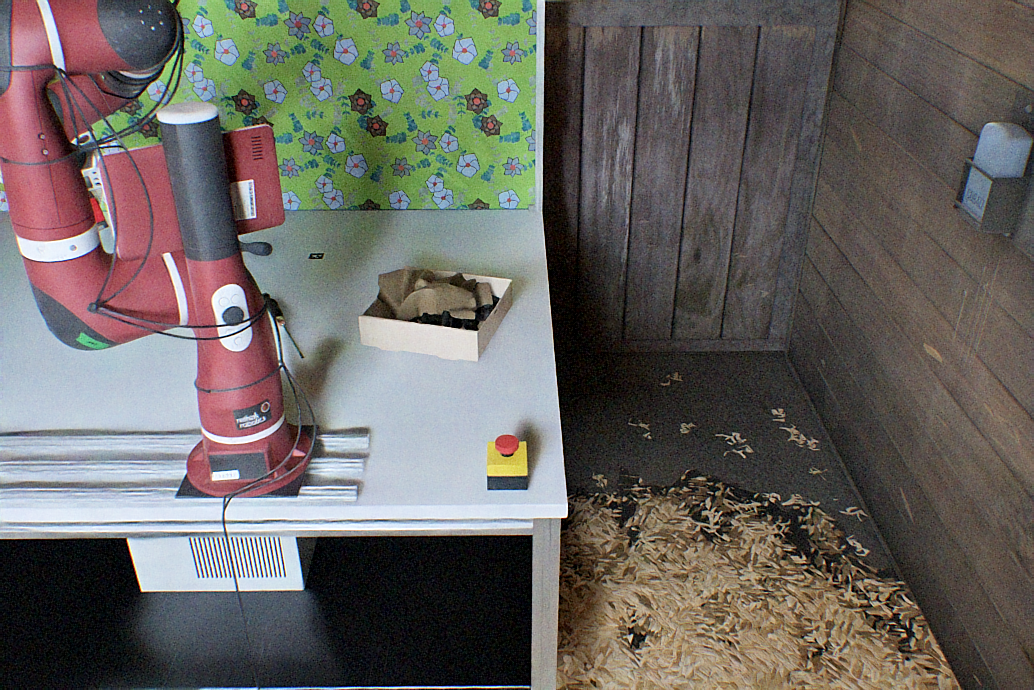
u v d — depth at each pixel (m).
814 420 3.032
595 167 3.057
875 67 2.564
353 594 2.047
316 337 2.012
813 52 2.877
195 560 2.010
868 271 2.623
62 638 1.940
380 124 2.524
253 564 2.018
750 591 2.368
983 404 1.999
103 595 2.046
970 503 2.057
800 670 2.150
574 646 2.213
